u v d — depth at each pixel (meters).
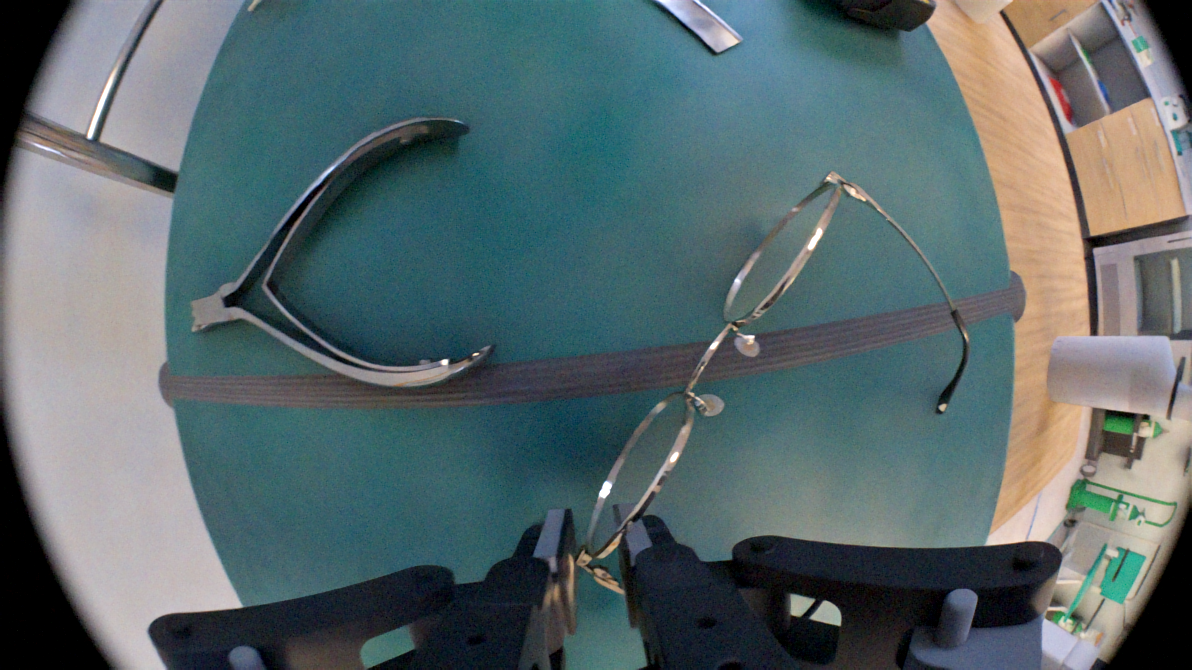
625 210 0.119
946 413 0.119
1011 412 0.122
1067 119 0.731
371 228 0.117
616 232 0.119
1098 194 0.593
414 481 0.113
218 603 0.128
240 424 0.111
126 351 0.118
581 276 0.118
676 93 0.122
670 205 0.120
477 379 0.114
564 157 0.120
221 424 0.110
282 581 0.106
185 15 0.112
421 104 0.120
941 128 0.126
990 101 0.242
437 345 0.116
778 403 0.117
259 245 0.115
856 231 0.121
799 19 0.127
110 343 0.099
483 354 0.104
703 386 0.117
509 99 0.121
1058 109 0.731
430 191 0.118
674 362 0.115
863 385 0.118
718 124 0.122
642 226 0.119
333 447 0.112
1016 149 0.239
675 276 0.119
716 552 0.114
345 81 0.120
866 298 0.120
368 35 0.121
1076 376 0.176
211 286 0.113
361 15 0.122
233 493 0.108
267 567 0.106
